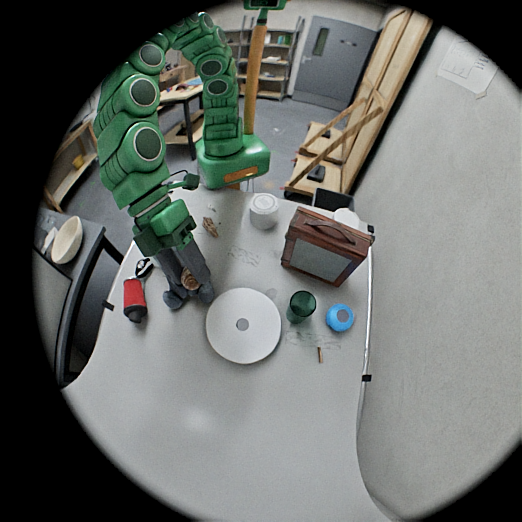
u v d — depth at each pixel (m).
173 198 0.694
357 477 0.309
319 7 1.145
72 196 1.164
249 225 0.712
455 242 0.428
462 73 0.285
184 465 0.229
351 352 0.586
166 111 2.323
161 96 1.061
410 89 0.694
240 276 0.620
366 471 0.414
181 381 0.432
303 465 0.341
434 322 0.449
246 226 0.707
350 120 2.089
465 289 0.367
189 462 0.246
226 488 0.212
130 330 0.444
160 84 2.006
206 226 0.640
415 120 0.669
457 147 0.415
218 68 0.308
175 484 0.156
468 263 0.371
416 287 0.571
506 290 0.247
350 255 0.494
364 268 0.736
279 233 0.723
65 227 0.359
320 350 0.562
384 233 0.885
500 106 0.196
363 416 0.611
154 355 0.440
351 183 1.425
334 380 0.537
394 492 0.250
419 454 0.282
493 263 0.293
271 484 0.263
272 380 0.503
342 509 0.192
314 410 0.483
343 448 0.405
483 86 0.222
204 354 0.489
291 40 1.913
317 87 2.776
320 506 0.205
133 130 0.123
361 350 0.595
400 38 0.592
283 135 2.268
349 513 0.175
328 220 0.513
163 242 0.219
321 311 0.628
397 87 0.705
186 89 1.134
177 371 0.443
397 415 0.443
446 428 0.261
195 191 0.733
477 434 0.176
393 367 0.564
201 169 0.672
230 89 0.405
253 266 0.645
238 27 1.509
